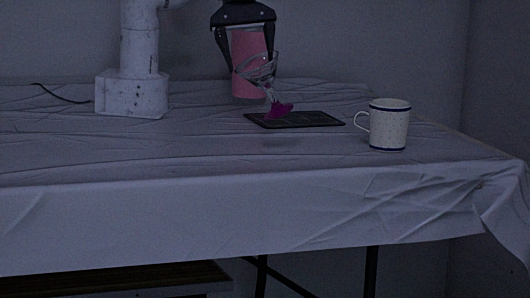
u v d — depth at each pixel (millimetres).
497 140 2923
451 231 2168
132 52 2412
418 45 2983
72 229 1904
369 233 2107
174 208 1956
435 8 2975
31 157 2084
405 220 2127
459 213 2165
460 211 2166
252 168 2071
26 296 2265
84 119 2384
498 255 2945
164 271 2433
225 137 2292
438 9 2979
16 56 2619
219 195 1975
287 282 2405
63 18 2637
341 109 2587
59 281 2350
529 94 2787
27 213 1865
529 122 2793
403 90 2999
